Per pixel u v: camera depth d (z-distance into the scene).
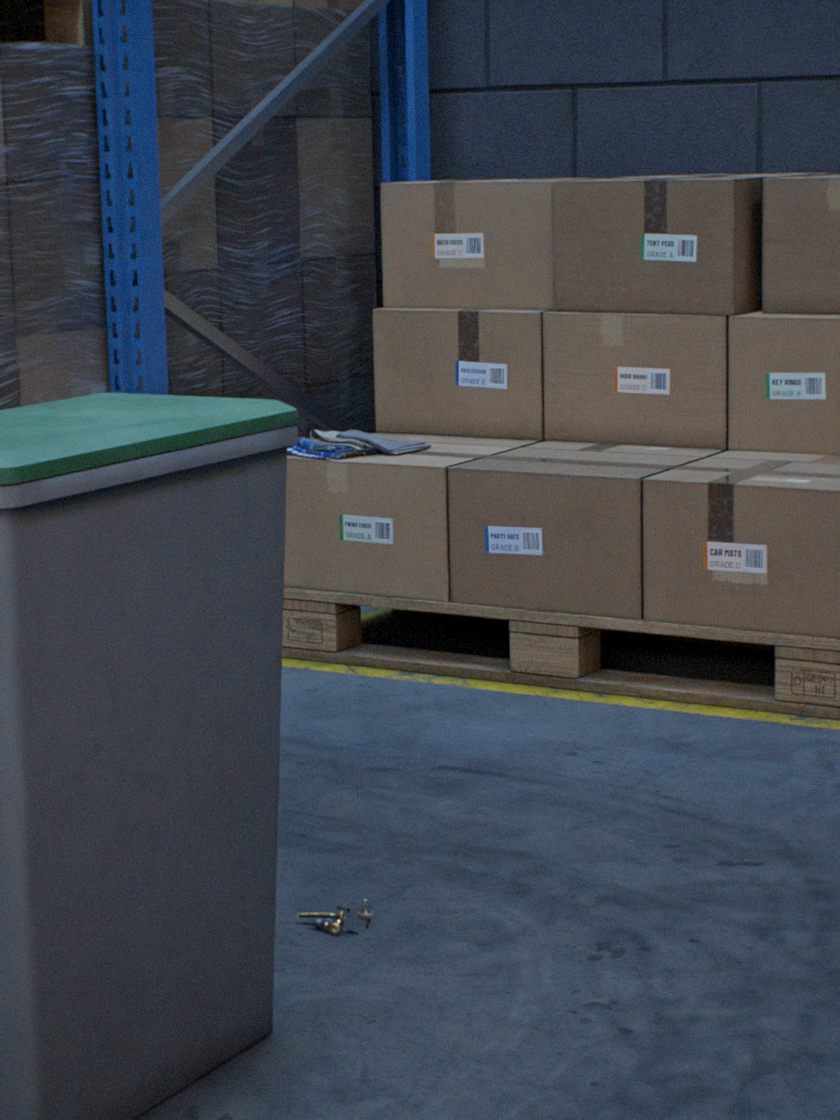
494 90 5.174
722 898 2.960
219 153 4.421
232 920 2.436
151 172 4.180
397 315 4.626
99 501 2.146
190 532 2.284
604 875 3.064
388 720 3.924
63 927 2.173
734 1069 2.411
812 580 3.838
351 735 3.828
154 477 2.219
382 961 2.758
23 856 2.112
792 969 2.699
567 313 4.430
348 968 2.737
